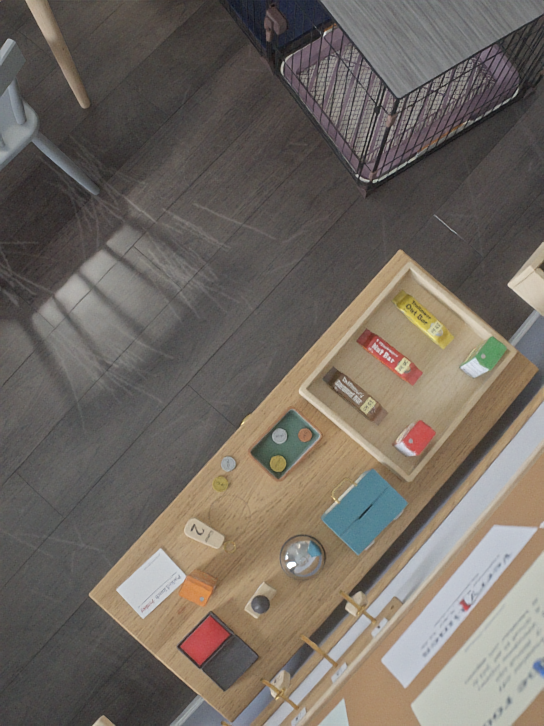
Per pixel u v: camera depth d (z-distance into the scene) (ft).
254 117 7.555
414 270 4.498
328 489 4.475
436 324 4.514
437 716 2.106
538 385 4.700
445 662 2.395
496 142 7.540
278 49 7.035
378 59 5.253
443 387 4.536
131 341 7.247
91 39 7.668
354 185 7.465
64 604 6.916
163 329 7.264
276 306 7.299
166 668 6.847
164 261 7.352
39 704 6.790
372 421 4.474
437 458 4.503
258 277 7.336
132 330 7.261
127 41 7.665
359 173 7.184
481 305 7.313
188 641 4.309
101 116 7.550
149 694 6.813
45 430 7.130
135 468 7.089
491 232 7.411
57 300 7.295
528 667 1.867
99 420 7.146
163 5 7.724
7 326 7.260
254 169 7.481
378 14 5.302
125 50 7.651
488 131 7.555
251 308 7.295
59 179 7.459
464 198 7.456
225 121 7.548
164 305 7.295
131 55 7.643
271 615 4.377
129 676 6.834
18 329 7.256
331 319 7.286
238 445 4.506
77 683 6.820
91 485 7.065
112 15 7.706
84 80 7.604
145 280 7.326
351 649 3.503
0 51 4.667
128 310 7.286
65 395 7.175
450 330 4.582
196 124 7.542
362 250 7.377
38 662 6.842
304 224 7.408
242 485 4.476
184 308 7.292
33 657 6.849
